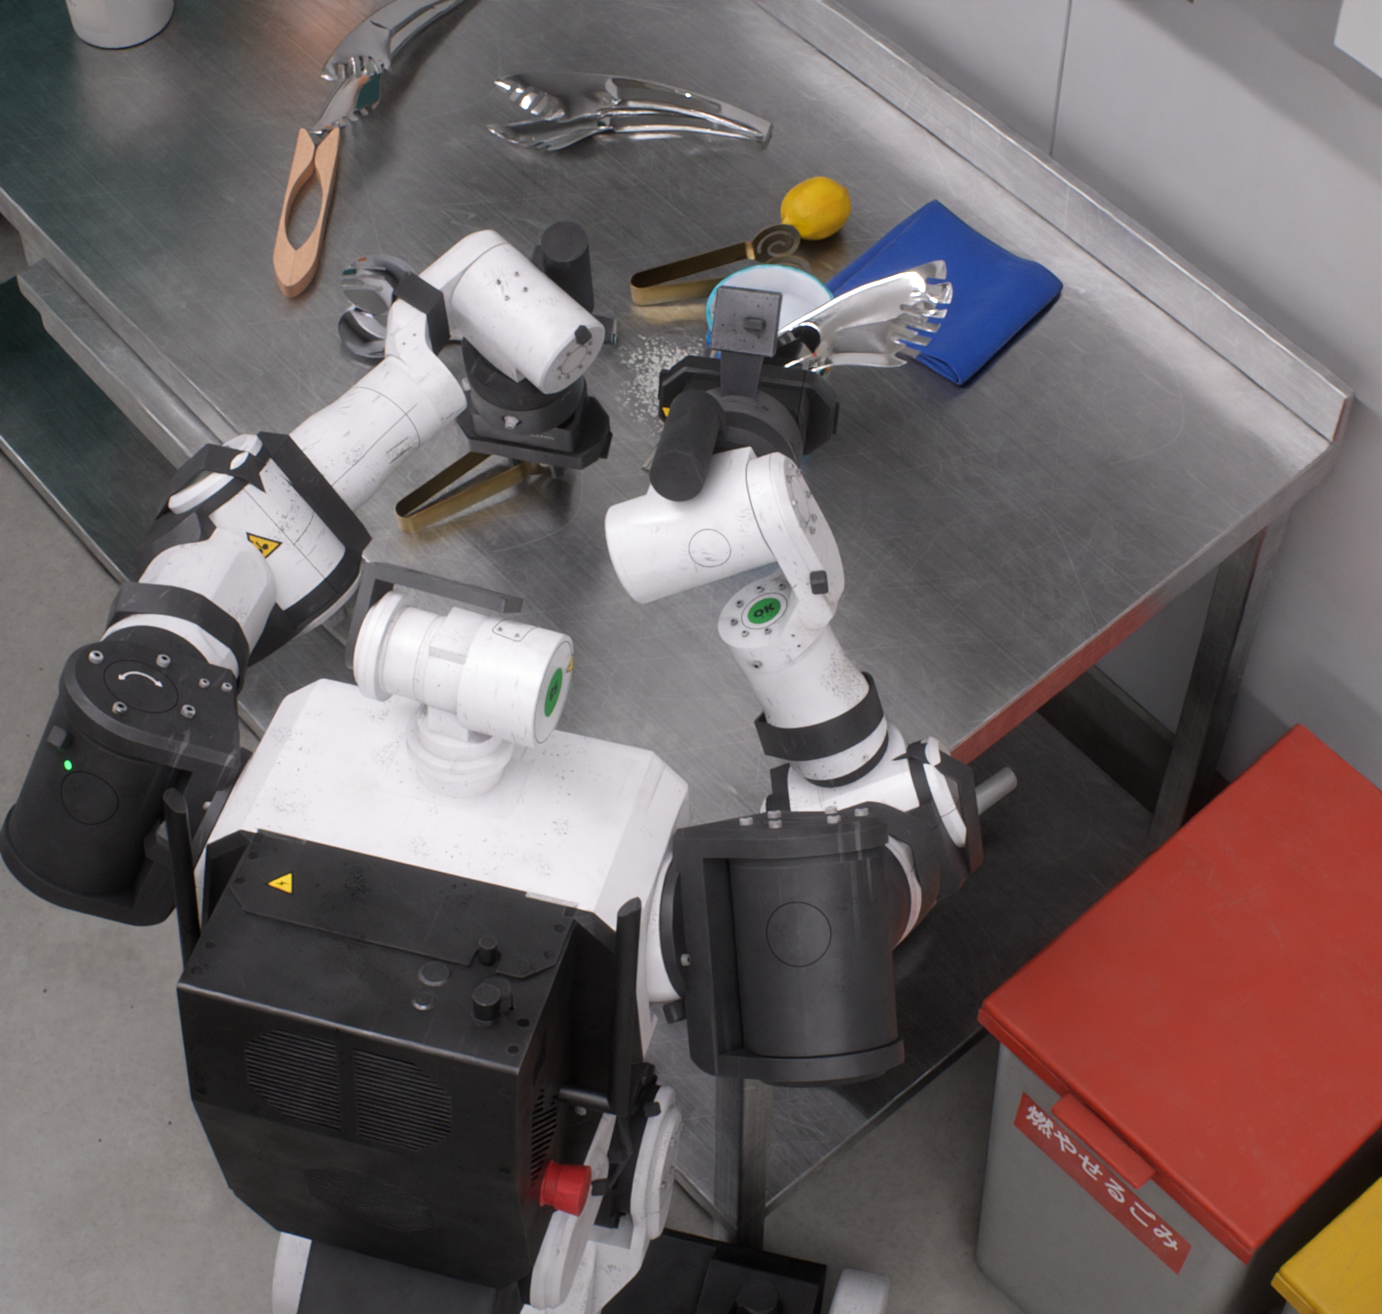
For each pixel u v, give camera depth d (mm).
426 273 1915
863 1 2486
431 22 2512
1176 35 2158
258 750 1596
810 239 2328
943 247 2328
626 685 2071
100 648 1594
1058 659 2088
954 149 2414
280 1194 1592
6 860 1617
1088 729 2920
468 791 1549
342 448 1857
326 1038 1427
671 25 2513
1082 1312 2524
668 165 2401
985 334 2258
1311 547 2418
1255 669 2606
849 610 2114
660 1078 2599
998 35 2352
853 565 2140
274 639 1810
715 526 1652
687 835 1546
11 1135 2771
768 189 2384
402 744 1582
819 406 1829
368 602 1510
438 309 1916
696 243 2344
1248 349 2236
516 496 2178
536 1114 1487
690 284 2284
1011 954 2680
